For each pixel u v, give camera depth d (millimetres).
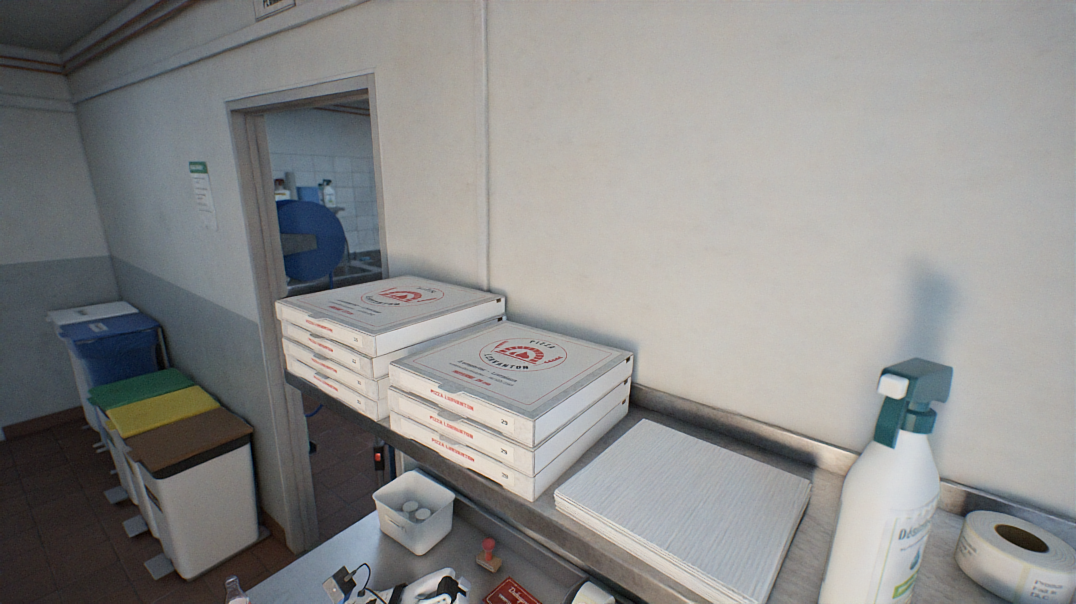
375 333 766
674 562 495
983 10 514
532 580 1107
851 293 638
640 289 834
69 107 3169
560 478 660
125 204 2940
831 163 623
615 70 781
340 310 888
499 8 901
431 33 1026
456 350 806
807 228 654
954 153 549
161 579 2160
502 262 1033
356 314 865
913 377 372
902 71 562
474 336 878
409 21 1061
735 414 767
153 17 2007
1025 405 556
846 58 592
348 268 4837
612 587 1024
